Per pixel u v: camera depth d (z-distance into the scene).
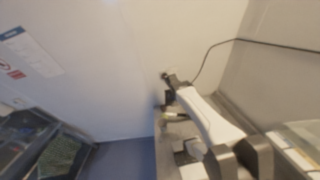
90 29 0.477
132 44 0.524
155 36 0.499
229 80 0.607
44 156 0.837
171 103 0.478
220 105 0.683
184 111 0.724
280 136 0.299
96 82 0.709
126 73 0.656
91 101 0.860
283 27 0.316
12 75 0.659
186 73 0.656
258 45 0.401
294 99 0.323
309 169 0.239
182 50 0.549
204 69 0.635
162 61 0.595
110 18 0.447
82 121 1.106
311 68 0.274
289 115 0.344
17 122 1.083
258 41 0.398
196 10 0.427
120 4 0.412
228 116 0.605
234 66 0.548
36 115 0.983
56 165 0.918
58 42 0.518
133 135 1.388
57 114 1.004
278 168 0.383
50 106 0.909
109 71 0.644
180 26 0.469
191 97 0.255
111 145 1.562
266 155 0.134
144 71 0.643
